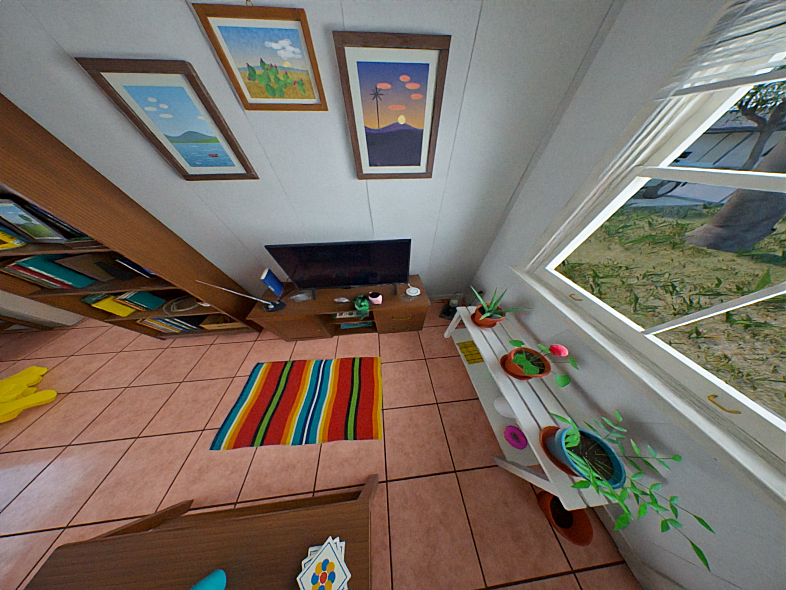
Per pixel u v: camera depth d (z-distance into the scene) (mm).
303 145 744
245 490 838
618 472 479
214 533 530
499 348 926
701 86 403
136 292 1178
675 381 547
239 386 1204
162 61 533
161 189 826
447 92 659
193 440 983
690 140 507
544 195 866
